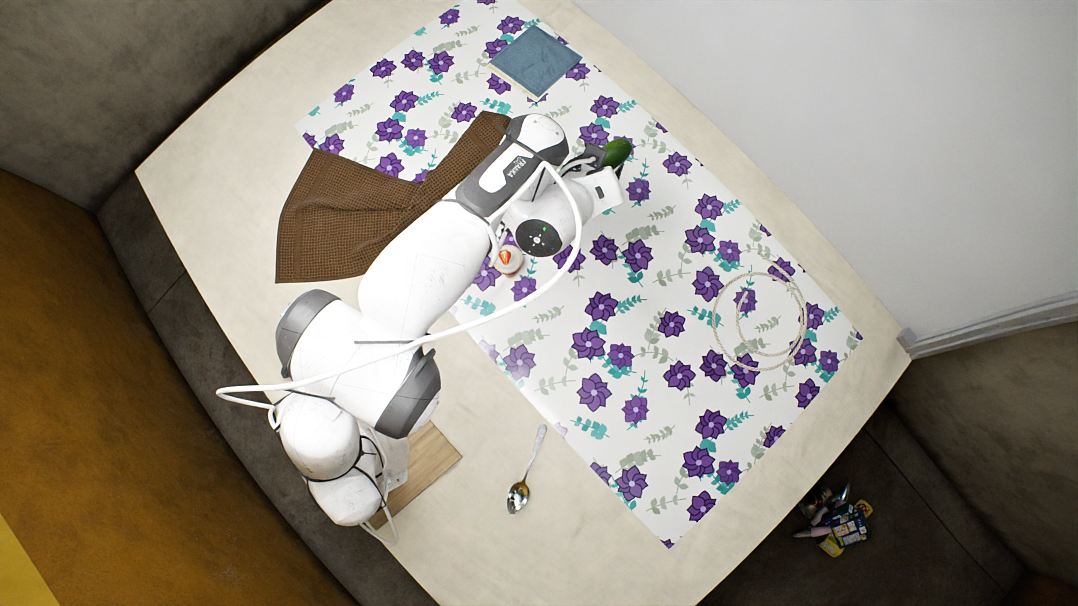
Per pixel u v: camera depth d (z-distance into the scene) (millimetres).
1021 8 577
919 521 1877
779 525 1890
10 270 1326
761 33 1033
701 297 1315
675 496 1217
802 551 1866
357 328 635
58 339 1323
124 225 2128
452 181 1353
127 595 923
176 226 1350
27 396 1071
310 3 2327
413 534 1195
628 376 1275
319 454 638
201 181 1378
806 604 1817
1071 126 617
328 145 1396
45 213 1716
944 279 1049
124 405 1438
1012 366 1223
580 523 1205
